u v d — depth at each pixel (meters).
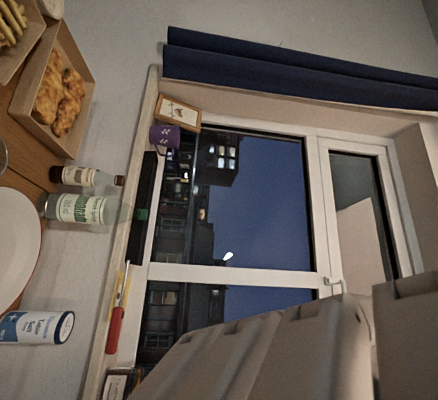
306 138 1.073
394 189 1.069
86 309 0.611
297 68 0.862
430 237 0.934
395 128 1.083
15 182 0.509
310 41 1.104
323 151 1.075
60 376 0.558
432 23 1.280
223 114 1.046
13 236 0.501
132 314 0.736
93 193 0.714
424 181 0.980
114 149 0.772
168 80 0.900
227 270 0.823
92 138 0.773
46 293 0.609
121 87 0.857
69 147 0.672
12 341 0.503
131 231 0.697
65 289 0.619
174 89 0.930
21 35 0.425
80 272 0.637
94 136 0.777
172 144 0.839
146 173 0.759
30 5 0.466
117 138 0.787
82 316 0.604
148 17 0.996
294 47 1.073
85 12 0.950
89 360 0.550
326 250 0.906
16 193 0.480
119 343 0.699
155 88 0.861
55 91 0.558
